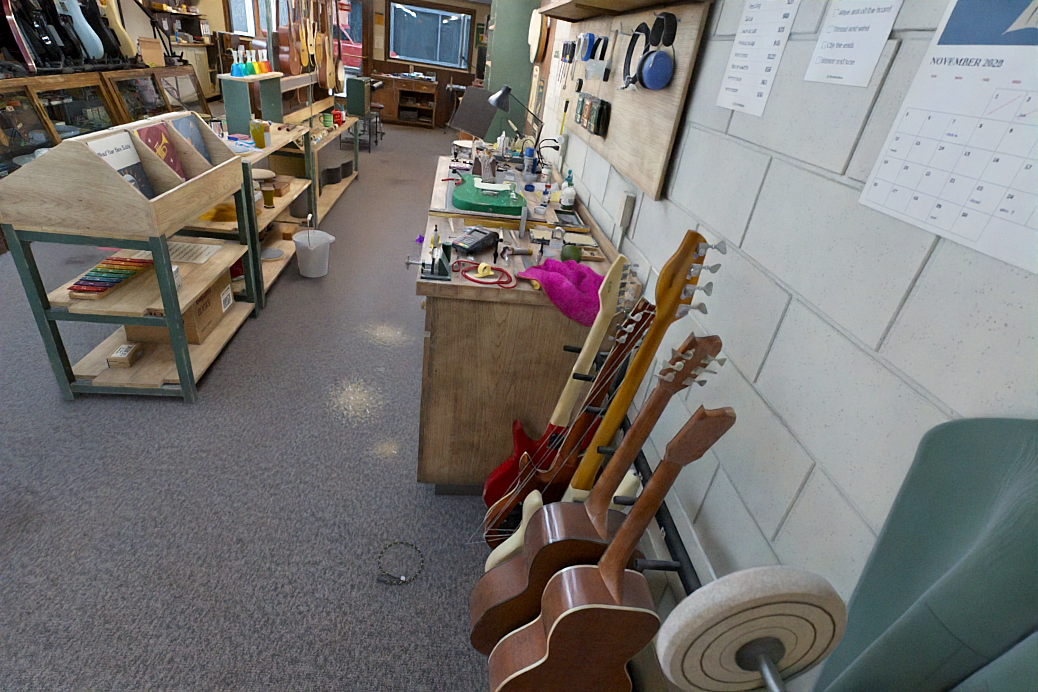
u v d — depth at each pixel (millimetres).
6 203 1683
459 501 1900
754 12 1062
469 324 1560
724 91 1160
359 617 1471
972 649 474
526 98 4352
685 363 999
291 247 3484
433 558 1674
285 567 1571
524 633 1147
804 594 473
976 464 563
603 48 1901
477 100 3754
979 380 572
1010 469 518
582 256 1786
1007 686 437
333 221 4333
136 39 5279
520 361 1647
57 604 1387
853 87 783
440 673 1372
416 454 2080
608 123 1927
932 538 604
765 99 1003
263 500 1774
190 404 2140
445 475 1851
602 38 1954
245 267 2657
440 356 1603
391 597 1537
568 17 2639
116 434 1939
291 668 1331
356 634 1429
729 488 1036
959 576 487
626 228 1746
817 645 522
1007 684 438
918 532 622
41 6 3531
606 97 1976
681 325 1298
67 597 1407
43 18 3561
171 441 1948
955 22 628
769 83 994
